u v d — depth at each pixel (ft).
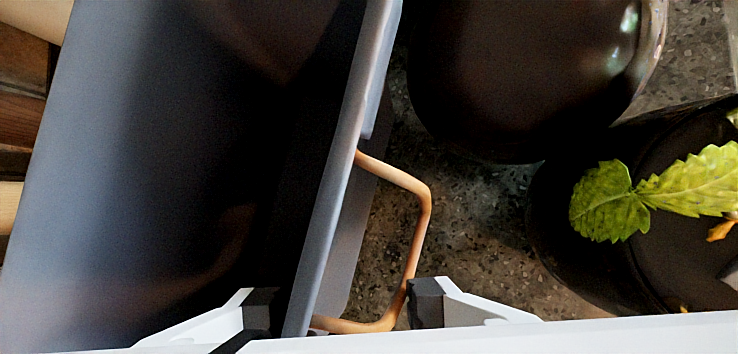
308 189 0.732
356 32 0.423
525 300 0.581
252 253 0.724
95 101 0.377
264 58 0.586
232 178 0.603
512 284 0.590
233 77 0.541
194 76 0.469
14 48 1.038
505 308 0.233
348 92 0.248
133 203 0.435
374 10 0.236
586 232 0.292
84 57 0.365
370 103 0.272
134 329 0.468
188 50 0.452
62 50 0.358
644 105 0.544
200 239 0.562
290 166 0.752
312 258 0.236
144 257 0.470
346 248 0.546
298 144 0.750
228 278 0.667
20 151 1.038
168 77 0.434
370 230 0.691
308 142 0.742
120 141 0.402
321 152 0.729
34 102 0.856
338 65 0.529
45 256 0.372
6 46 1.019
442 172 0.649
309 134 0.743
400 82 0.694
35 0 0.761
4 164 0.997
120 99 0.393
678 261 0.264
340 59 0.507
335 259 0.488
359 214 0.576
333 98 0.718
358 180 0.499
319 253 0.228
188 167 0.500
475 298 0.258
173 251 0.514
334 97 0.711
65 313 0.395
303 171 0.740
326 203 0.236
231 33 0.506
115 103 0.390
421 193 0.265
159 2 0.402
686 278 0.261
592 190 0.282
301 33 0.460
